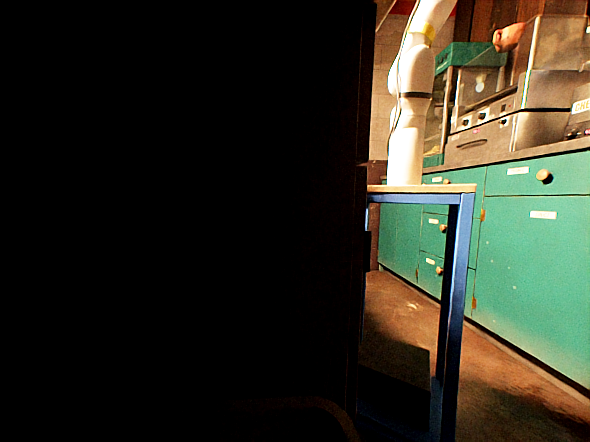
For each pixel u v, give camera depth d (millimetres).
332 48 246
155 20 231
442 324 799
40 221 243
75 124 235
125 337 262
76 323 256
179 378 272
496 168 1229
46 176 239
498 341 1287
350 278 275
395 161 677
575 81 1267
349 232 269
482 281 1302
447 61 1780
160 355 267
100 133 238
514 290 1142
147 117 239
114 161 242
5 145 233
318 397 242
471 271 1369
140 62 234
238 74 242
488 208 1269
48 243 245
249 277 266
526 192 1094
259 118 248
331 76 249
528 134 1279
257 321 272
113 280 254
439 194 535
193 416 223
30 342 255
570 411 933
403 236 2058
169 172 247
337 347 283
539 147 1032
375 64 2365
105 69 232
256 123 248
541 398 983
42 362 258
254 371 278
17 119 232
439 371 816
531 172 1076
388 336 1358
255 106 246
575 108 1153
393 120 668
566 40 1523
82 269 251
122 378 267
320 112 252
